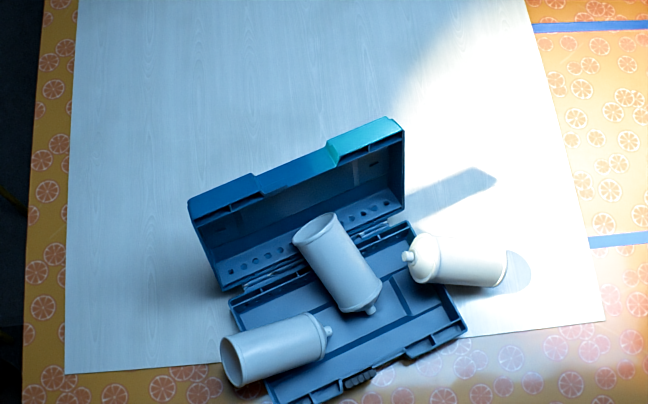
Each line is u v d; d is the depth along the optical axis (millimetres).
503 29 1193
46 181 1084
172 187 1078
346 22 1194
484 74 1159
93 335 993
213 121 1121
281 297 1015
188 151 1101
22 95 2060
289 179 868
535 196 1079
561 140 1115
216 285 1022
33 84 2074
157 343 990
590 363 987
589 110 1140
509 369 984
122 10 1201
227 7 1204
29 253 1040
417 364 986
